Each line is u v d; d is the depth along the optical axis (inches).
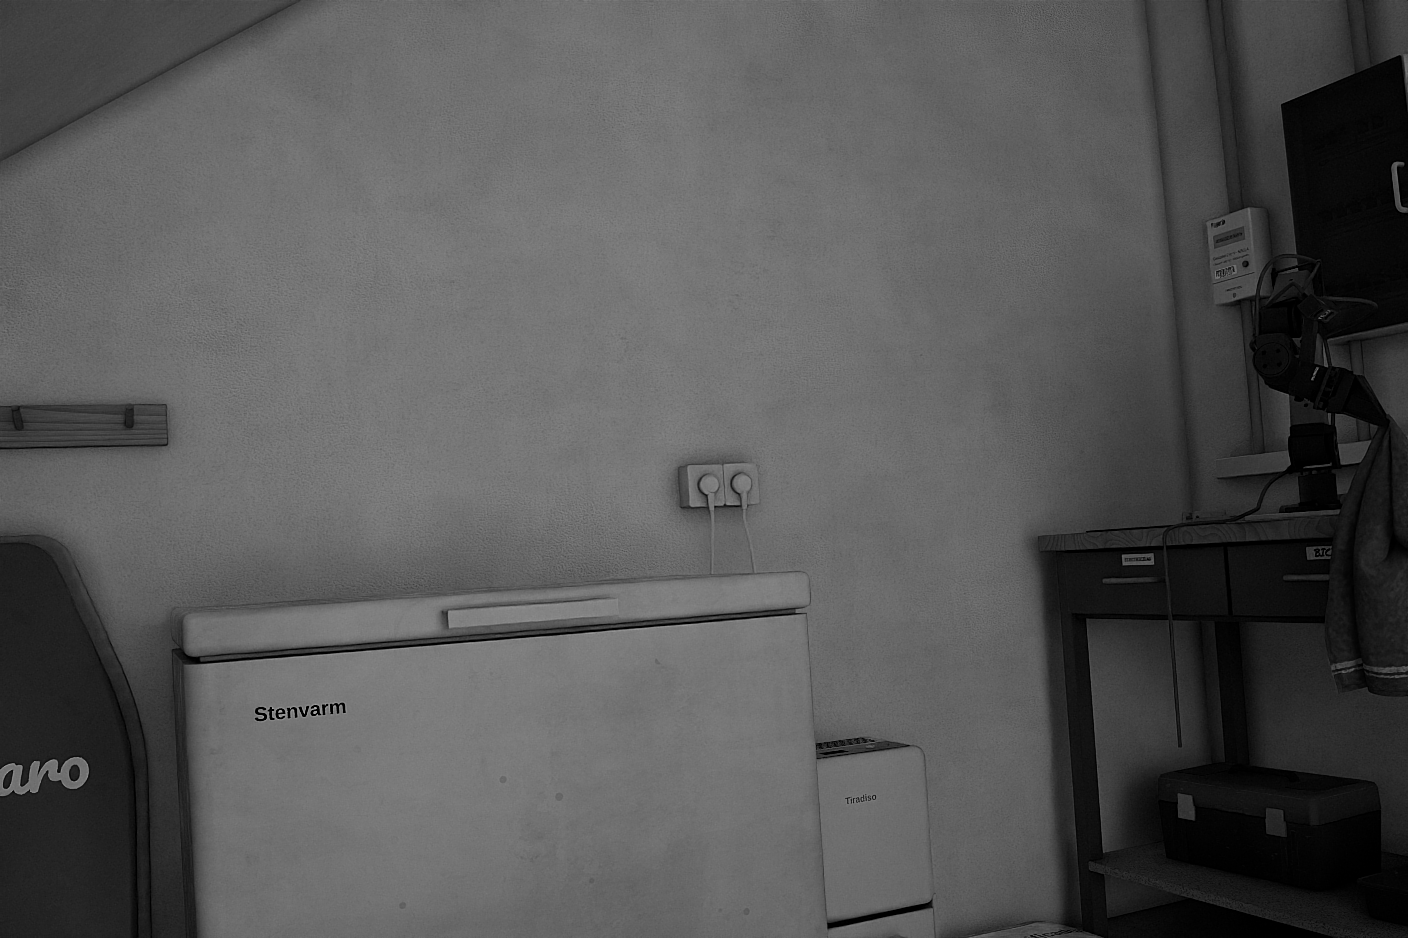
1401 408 102.40
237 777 64.18
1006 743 112.45
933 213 114.00
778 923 75.58
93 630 80.91
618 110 102.43
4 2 63.87
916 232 113.08
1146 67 126.04
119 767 76.60
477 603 69.77
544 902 70.01
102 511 84.71
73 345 84.80
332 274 92.21
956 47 116.64
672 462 101.78
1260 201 114.68
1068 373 118.67
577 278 99.83
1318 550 86.03
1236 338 117.81
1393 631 78.29
